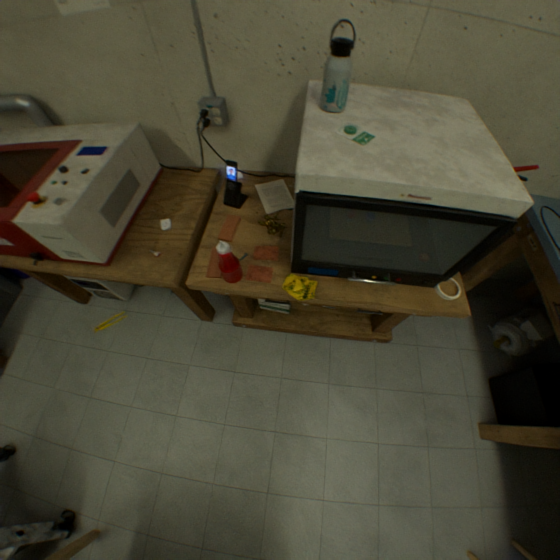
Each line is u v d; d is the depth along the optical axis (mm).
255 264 928
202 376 1459
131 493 1146
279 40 727
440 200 513
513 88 727
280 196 1113
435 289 877
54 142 899
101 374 1449
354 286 883
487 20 585
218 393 1412
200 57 790
